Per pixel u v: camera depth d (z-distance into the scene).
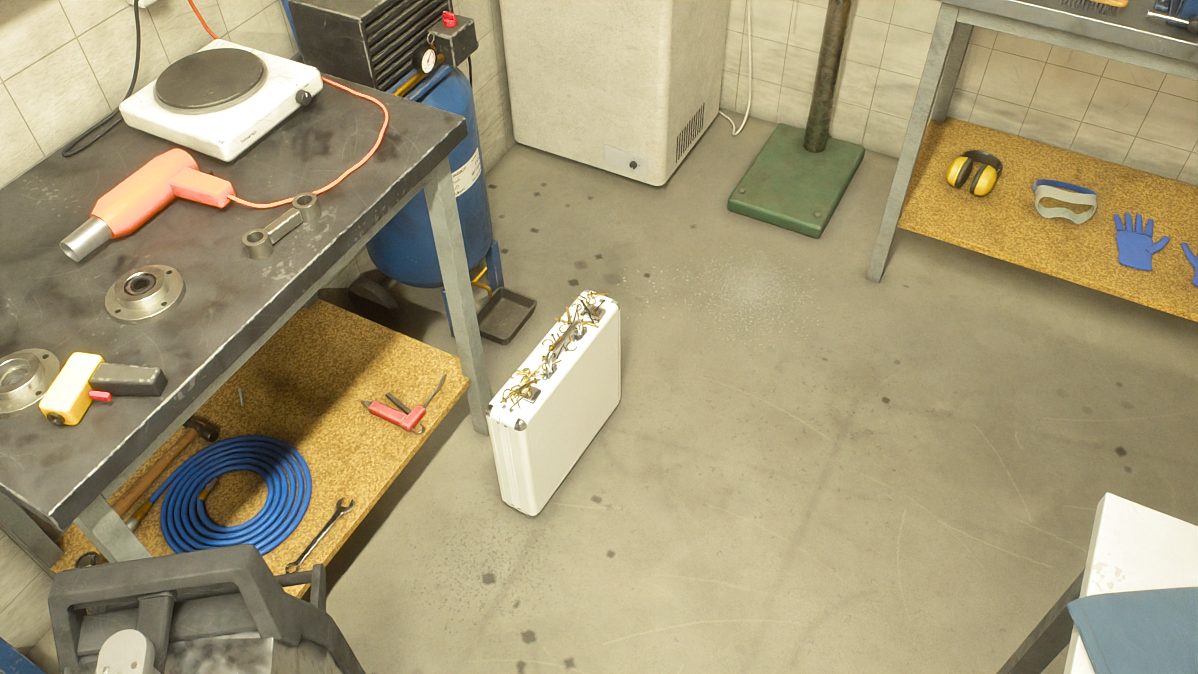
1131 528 1.160
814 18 2.717
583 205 2.779
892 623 1.868
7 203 1.434
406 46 1.870
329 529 1.791
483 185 2.207
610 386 2.144
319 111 1.583
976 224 2.364
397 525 2.047
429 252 2.178
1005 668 1.527
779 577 1.944
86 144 1.526
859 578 1.938
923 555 1.970
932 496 2.069
